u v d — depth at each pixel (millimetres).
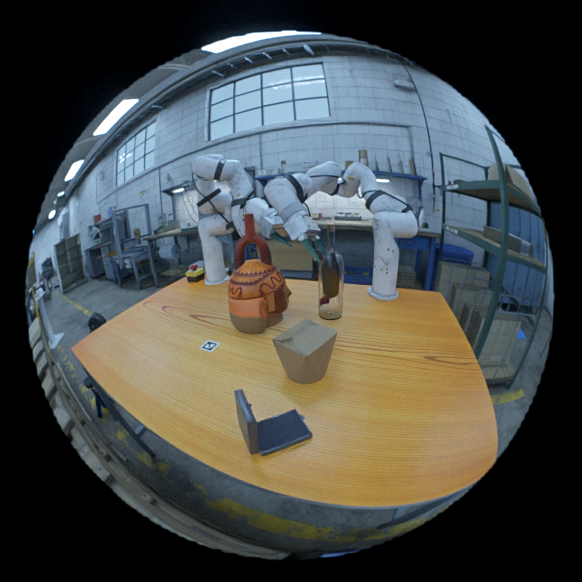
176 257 3008
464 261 1767
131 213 3932
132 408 347
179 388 424
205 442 305
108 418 963
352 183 843
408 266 2419
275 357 528
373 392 399
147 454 813
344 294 844
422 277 2609
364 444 292
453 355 453
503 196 594
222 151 2788
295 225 581
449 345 493
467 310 1337
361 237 2708
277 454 291
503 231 675
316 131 2301
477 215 1978
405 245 1920
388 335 576
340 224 2029
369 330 608
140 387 410
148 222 3670
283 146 2520
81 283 4300
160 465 770
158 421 331
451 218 2163
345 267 2752
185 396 404
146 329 657
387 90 1682
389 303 752
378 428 318
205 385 439
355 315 692
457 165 1828
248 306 593
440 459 219
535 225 1156
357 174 803
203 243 960
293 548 331
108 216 4030
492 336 1019
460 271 1677
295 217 576
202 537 111
